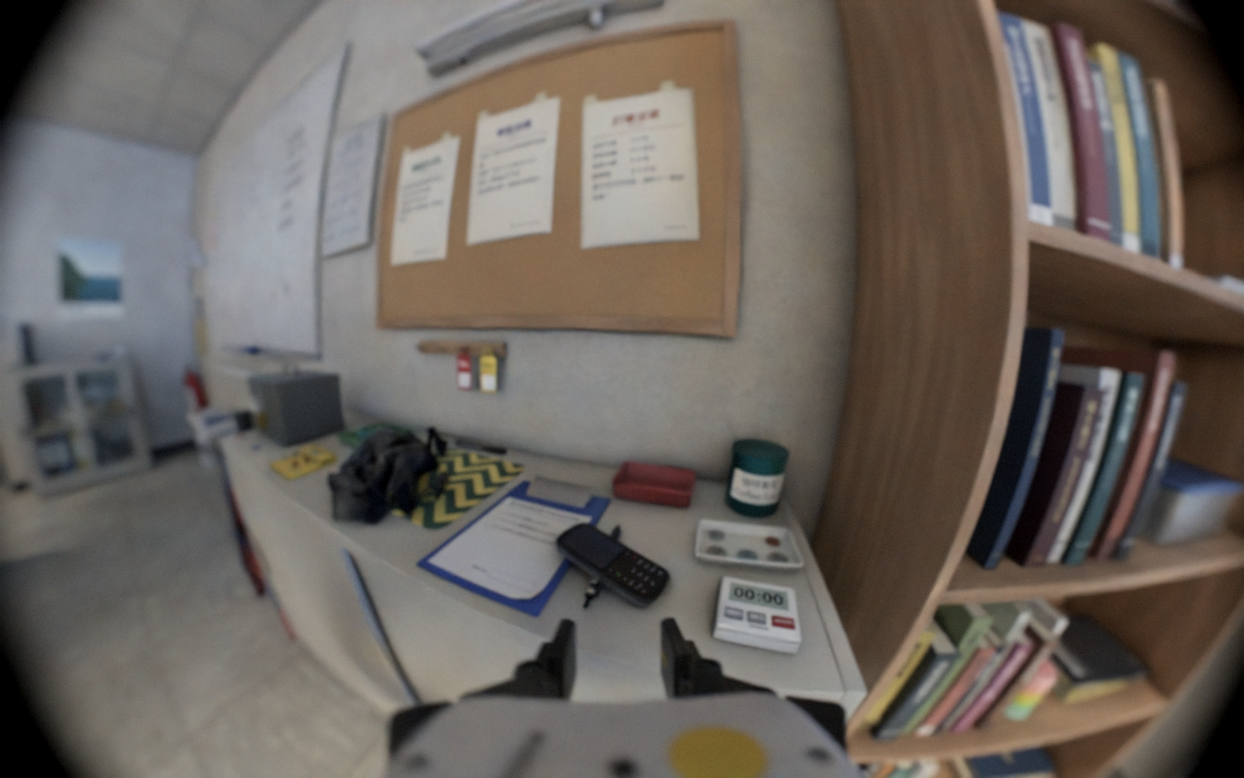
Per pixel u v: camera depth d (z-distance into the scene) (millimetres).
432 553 298
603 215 501
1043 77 120
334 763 349
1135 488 138
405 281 646
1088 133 111
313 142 705
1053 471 180
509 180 535
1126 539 141
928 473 235
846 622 318
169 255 1237
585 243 519
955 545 185
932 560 204
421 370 685
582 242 520
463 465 534
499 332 607
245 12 526
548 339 580
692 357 516
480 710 54
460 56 500
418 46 465
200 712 287
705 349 509
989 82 125
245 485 445
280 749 321
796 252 444
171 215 1180
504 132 522
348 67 636
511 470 535
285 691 451
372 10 580
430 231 603
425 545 312
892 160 287
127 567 485
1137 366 141
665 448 554
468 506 405
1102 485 153
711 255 470
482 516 385
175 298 1341
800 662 191
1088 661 197
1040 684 192
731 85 403
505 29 455
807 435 485
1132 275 111
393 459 387
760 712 54
